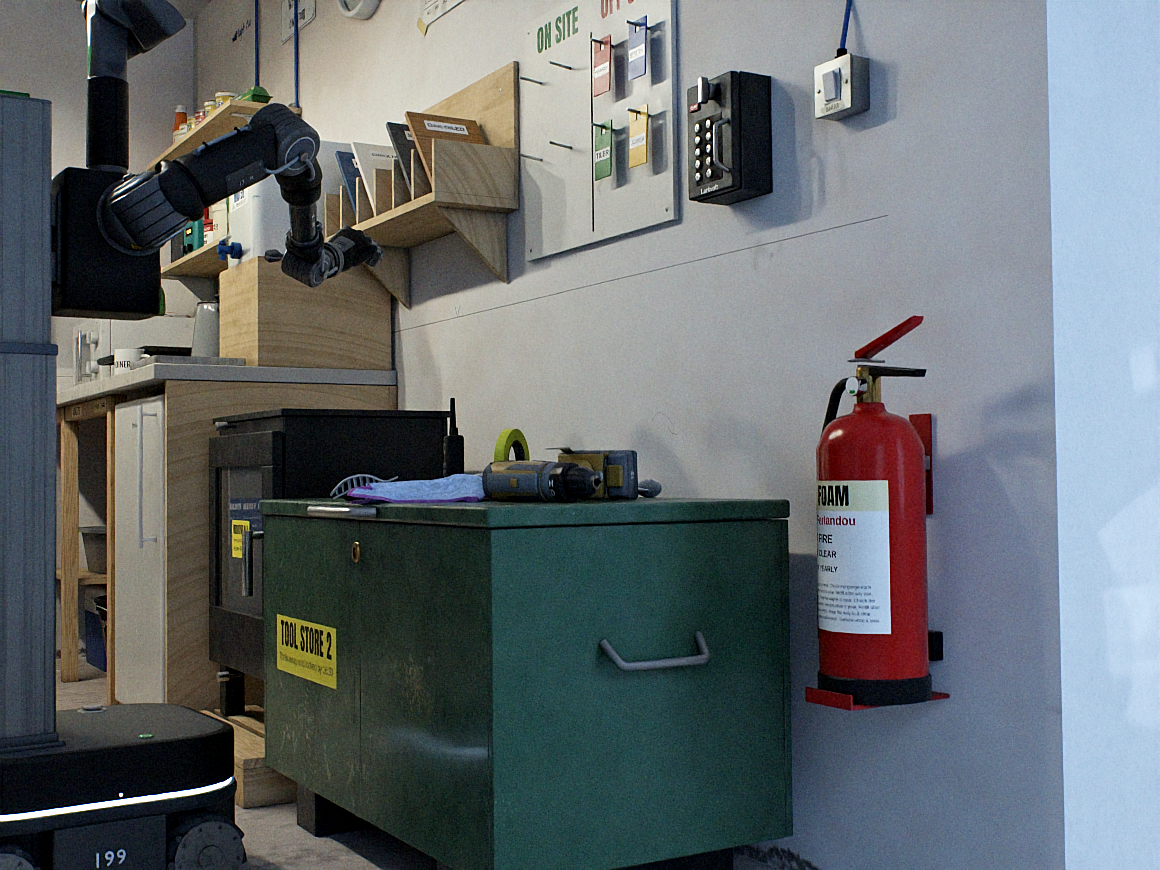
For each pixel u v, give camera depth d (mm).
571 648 1852
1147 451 1817
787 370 2177
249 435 2870
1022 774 1768
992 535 1814
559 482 1984
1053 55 1747
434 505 1933
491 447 3052
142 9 2143
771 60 2217
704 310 2369
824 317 2103
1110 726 1761
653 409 2502
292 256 2419
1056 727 1722
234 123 4227
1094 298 1772
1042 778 1741
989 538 1818
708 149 2216
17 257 1998
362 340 3465
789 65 2178
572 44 2733
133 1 2143
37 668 1982
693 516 1955
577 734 1852
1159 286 1841
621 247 2598
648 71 2498
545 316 2847
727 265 2314
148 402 3370
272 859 2269
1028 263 1766
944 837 1883
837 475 1823
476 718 1828
